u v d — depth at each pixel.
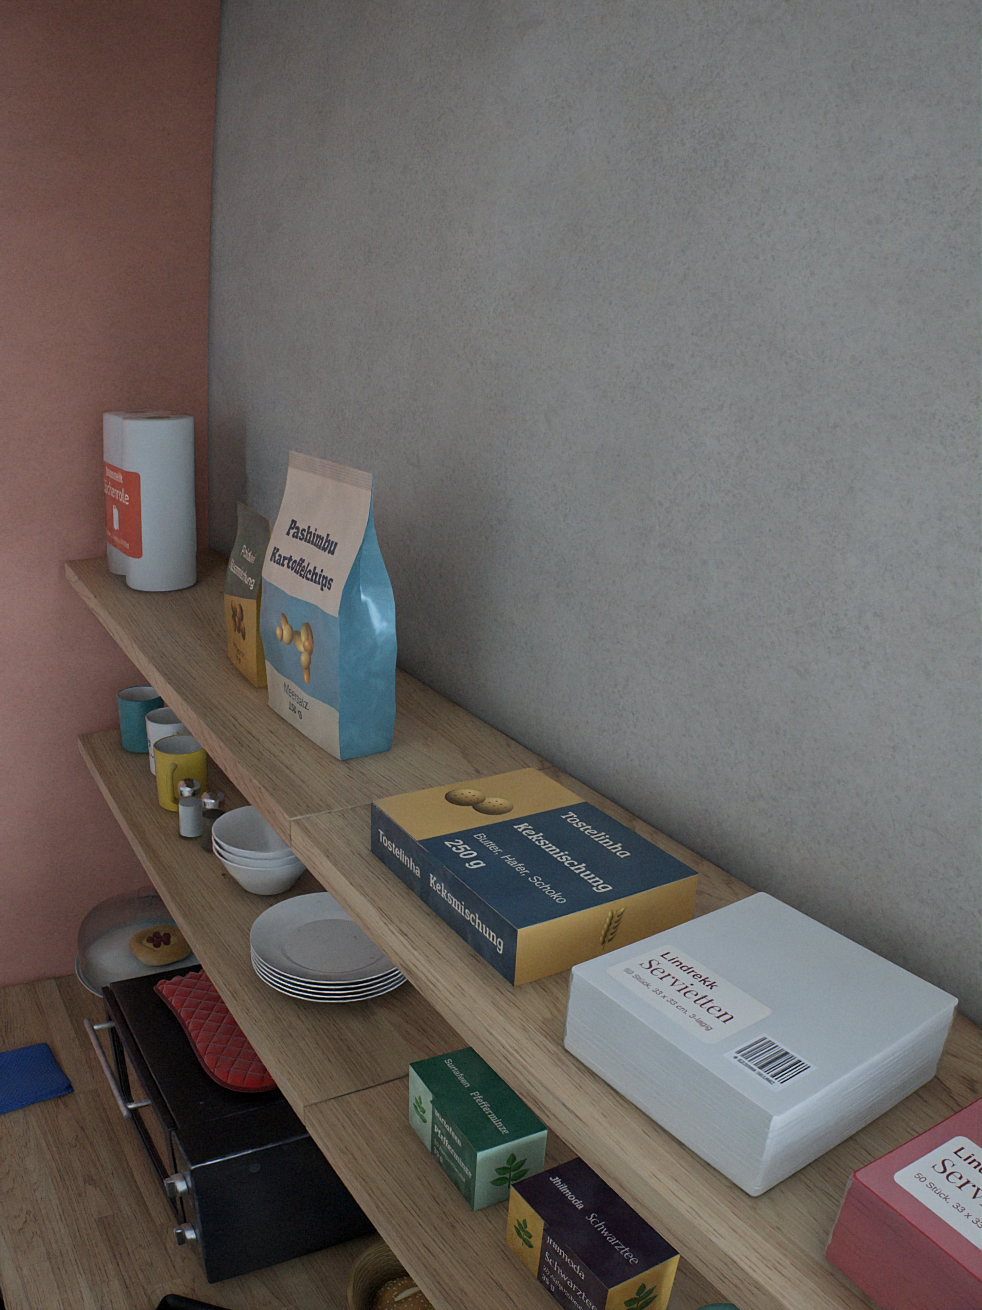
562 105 0.890
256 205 1.559
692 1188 0.493
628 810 0.938
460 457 1.118
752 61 0.693
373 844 0.837
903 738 0.669
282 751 1.029
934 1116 0.536
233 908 1.336
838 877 0.729
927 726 0.650
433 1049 1.082
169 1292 1.253
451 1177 0.890
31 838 1.887
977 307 0.576
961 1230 0.383
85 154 1.614
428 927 0.738
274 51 1.449
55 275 1.650
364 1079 1.028
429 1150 0.930
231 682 1.212
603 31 0.826
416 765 1.011
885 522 0.663
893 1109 0.545
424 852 0.752
